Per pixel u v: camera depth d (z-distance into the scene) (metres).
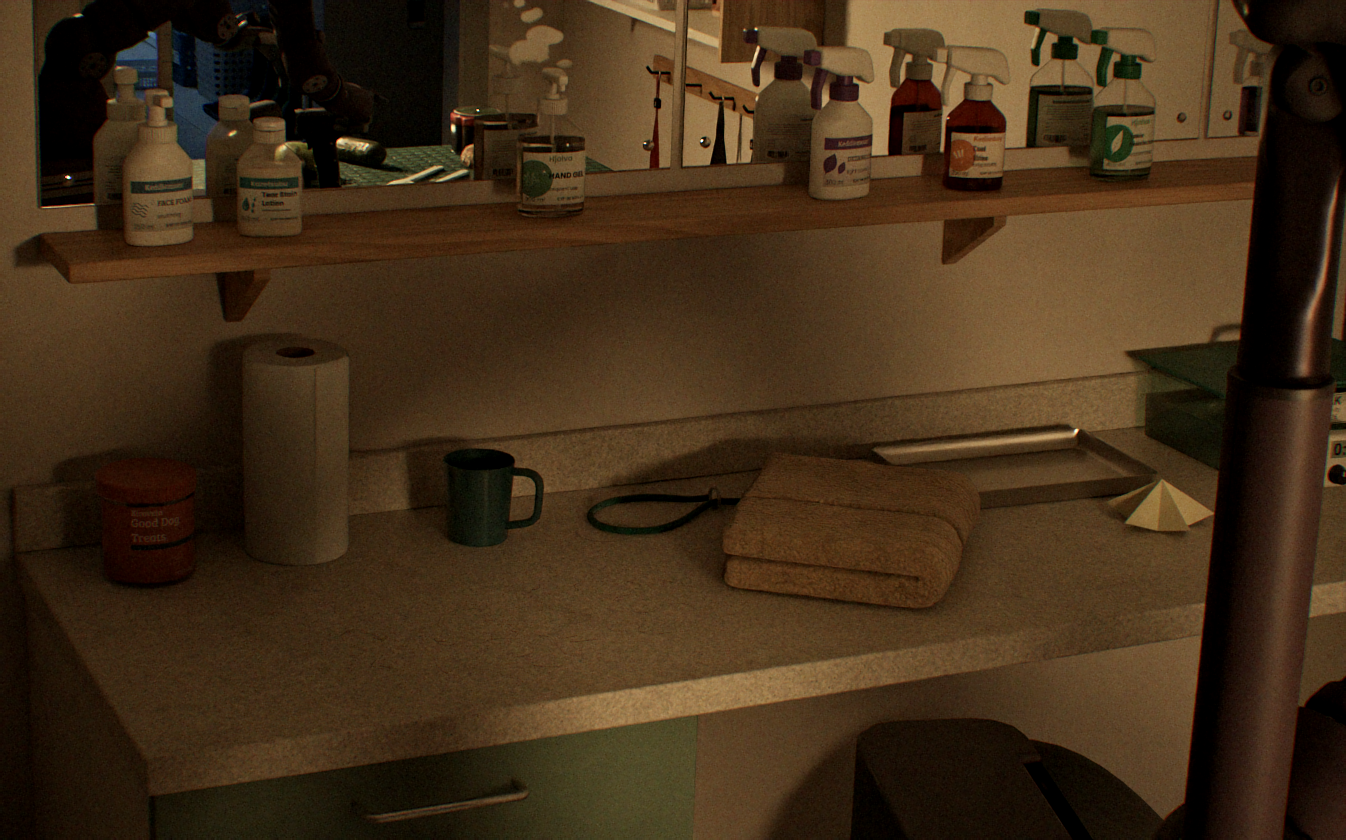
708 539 2.960
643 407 3.132
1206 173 3.284
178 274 2.699
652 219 2.922
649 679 2.570
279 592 2.755
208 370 2.890
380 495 2.998
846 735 3.389
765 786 3.358
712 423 3.155
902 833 1.305
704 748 3.303
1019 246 3.293
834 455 3.240
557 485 3.090
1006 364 3.334
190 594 2.740
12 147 2.730
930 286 3.254
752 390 3.188
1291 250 1.250
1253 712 1.308
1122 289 3.378
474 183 2.961
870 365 3.249
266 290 2.893
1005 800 1.340
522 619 2.709
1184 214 3.387
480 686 2.538
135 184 2.701
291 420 2.783
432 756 2.495
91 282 2.663
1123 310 3.388
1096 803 3.079
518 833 2.558
